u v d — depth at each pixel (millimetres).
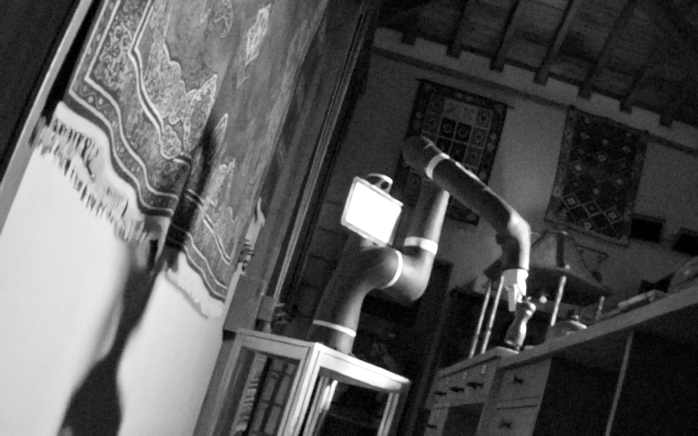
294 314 7173
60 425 2143
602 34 7240
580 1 6839
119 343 2545
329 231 7266
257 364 5193
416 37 7866
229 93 2881
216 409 2441
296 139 5229
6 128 1382
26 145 1418
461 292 6992
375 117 7647
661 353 1368
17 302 1626
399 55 7788
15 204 1485
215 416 2424
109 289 2272
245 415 5387
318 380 9564
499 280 4111
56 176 1649
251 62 3019
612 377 1865
